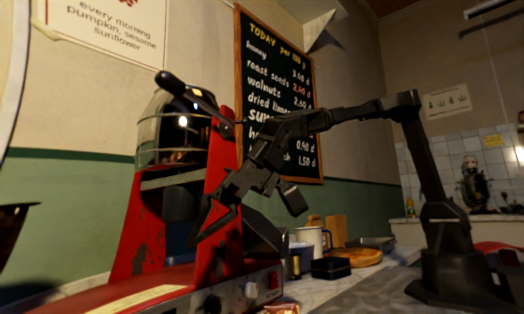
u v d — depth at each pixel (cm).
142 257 73.4
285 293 78.5
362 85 287.5
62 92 80.7
